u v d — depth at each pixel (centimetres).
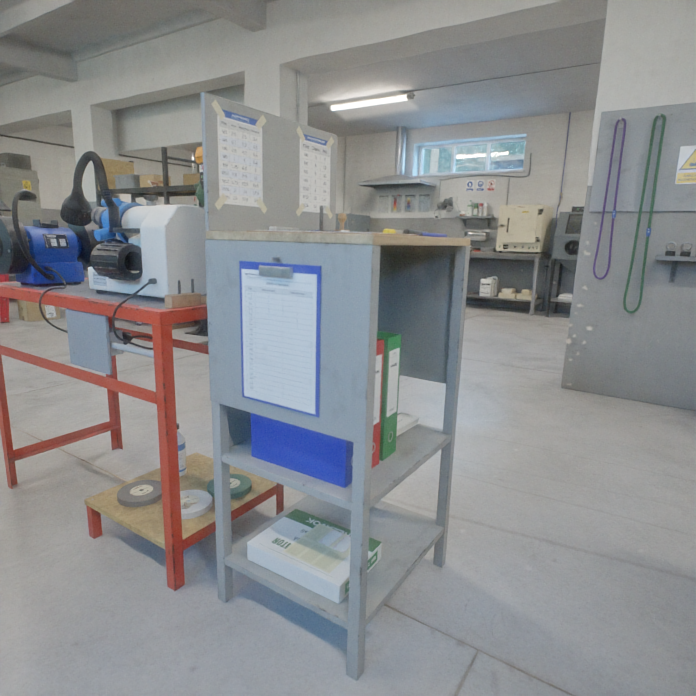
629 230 310.0
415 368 150.2
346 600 119.0
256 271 108.6
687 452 244.8
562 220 663.5
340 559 126.1
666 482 213.0
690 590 146.3
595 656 121.9
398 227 857.9
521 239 683.5
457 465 223.9
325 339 101.8
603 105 306.8
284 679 113.3
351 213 905.3
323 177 148.9
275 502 188.6
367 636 126.2
